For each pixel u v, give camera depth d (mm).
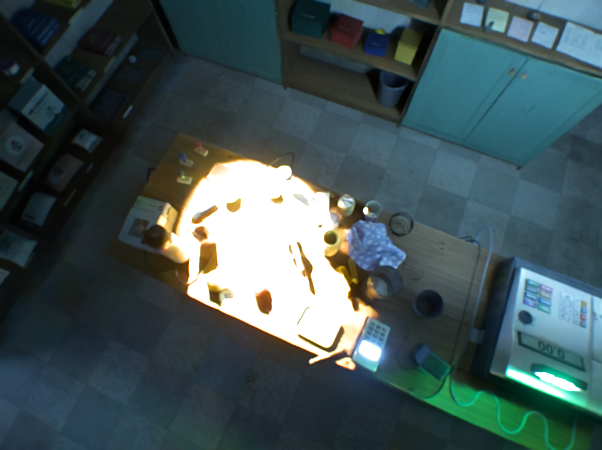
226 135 2553
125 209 2396
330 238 1285
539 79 1699
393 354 1189
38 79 2008
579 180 2354
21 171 1946
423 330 1210
